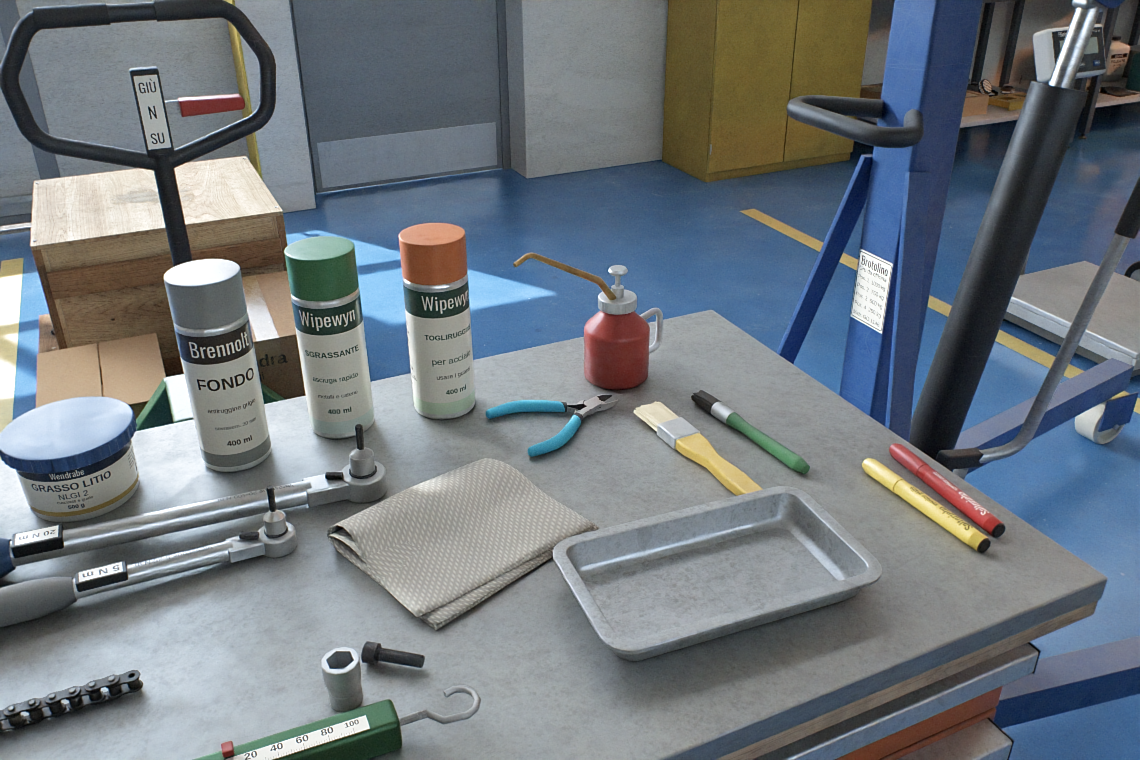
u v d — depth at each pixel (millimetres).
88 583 771
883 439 993
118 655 730
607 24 4744
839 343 3226
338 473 899
